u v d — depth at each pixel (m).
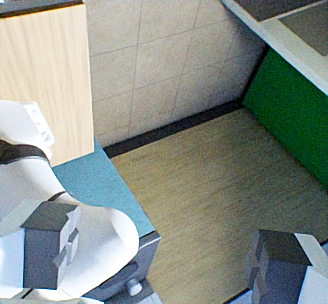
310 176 2.501
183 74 2.219
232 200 2.310
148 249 1.493
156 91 2.213
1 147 0.635
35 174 0.623
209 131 2.625
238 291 1.987
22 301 0.055
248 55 2.436
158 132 2.558
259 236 0.097
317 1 1.850
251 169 2.472
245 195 2.344
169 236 2.113
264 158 2.542
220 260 2.071
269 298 0.090
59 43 0.655
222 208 2.267
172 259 2.038
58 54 0.673
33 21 0.598
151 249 1.520
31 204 0.098
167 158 2.437
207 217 2.217
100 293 1.663
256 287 0.094
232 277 2.025
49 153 0.776
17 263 0.089
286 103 2.432
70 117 0.831
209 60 2.245
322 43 1.673
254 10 1.769
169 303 1.905
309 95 2.254
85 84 0.770
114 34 1.687
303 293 0.087
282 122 2.530
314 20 1.764
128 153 2.420
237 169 2.457
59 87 0.739
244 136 2.639
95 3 1.510
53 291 0.531
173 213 2.202
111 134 2.338
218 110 2.759
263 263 0.091
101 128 2.227
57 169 1.573
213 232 2.164
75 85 0.757
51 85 0.724
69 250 0.101
